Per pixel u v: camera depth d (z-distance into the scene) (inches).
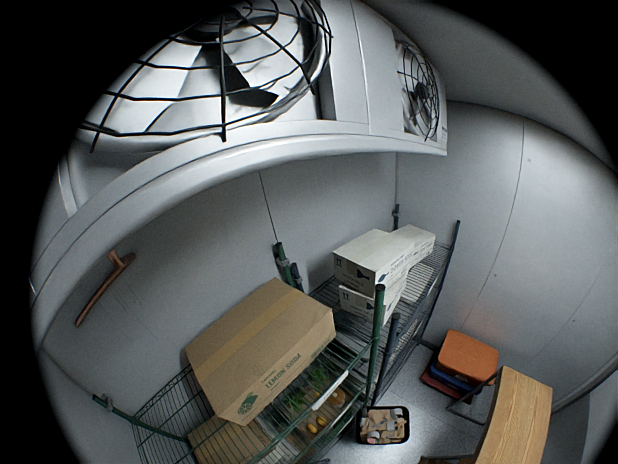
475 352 51.80
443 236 47.72
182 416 22.97
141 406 15.50
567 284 23.40
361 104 7.16
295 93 4.75
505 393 26.01
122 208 2.50
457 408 55.86
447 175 36.33
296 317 19.68
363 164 34.56
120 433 8.71
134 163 2.58
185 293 19.43
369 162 35.61
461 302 54.98
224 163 4.49
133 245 11.82
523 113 11.09
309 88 4.93
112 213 2.27
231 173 4.90
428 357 75.22
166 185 3.38
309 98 6.01
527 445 15.40
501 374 29.65
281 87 4.25
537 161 16.94
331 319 20.92
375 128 8.83
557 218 19.84
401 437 39.69
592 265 14.59
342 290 29.78
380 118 8.64
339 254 27.24
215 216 18.93
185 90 2.24
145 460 9.59
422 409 59.12
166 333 18.43
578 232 15.91
